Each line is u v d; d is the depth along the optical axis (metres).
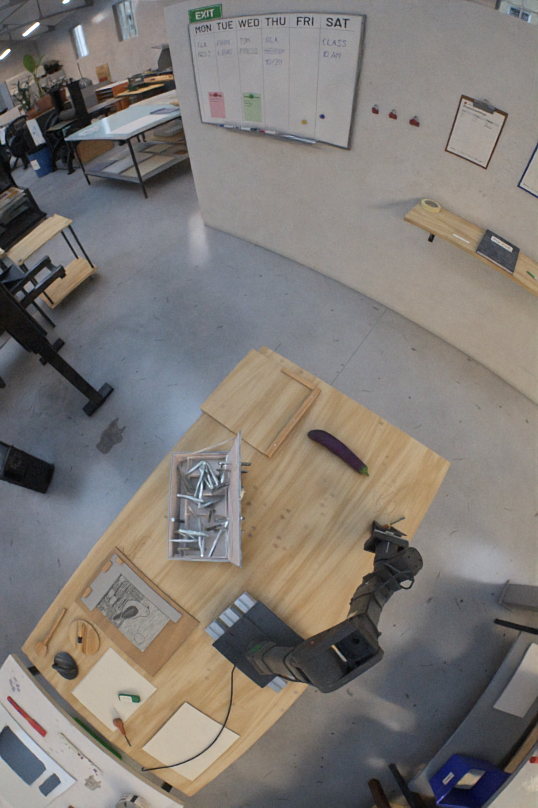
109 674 0.652
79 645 0.659
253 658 0.548
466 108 0.861
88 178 3.339
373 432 0.977
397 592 1.492
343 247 2.077
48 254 2.726
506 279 1.465
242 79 1.257
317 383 1.048
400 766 0.997
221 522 0.769
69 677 0.621
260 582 0.797
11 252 1.793
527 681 0.982
